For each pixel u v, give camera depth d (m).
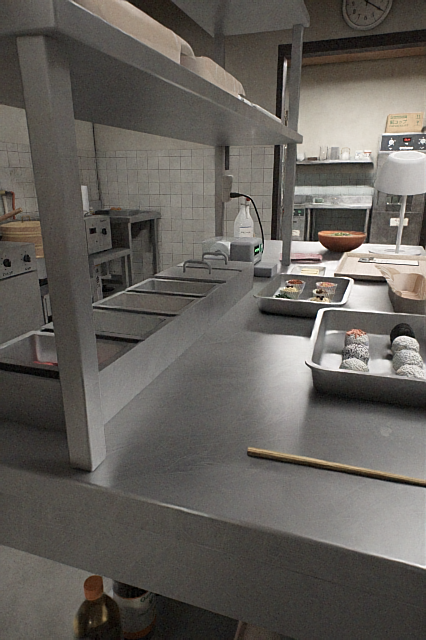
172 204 3.741
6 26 0.329
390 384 0.568
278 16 1.214
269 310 0.961
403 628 0.417
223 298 0.945
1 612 1.221
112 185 3.871
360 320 0.832
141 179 3.766
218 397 0.600
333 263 1.533
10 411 0.538
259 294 0.994
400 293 0.924
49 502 0.457
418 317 0.802
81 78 0.471
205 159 3.538
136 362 0.596
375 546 0.359
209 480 0.436
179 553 0.484
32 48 0.334
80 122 3.610
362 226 6.096
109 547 0.518
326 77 5.716
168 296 0.832
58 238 0.377
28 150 3.098
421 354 0.742
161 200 3.763
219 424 0.535
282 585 0.449
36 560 1.382
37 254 2.634
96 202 3.877
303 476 0.442
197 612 1.001
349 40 2.989
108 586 1.292
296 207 5.722
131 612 0.892
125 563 0.517
